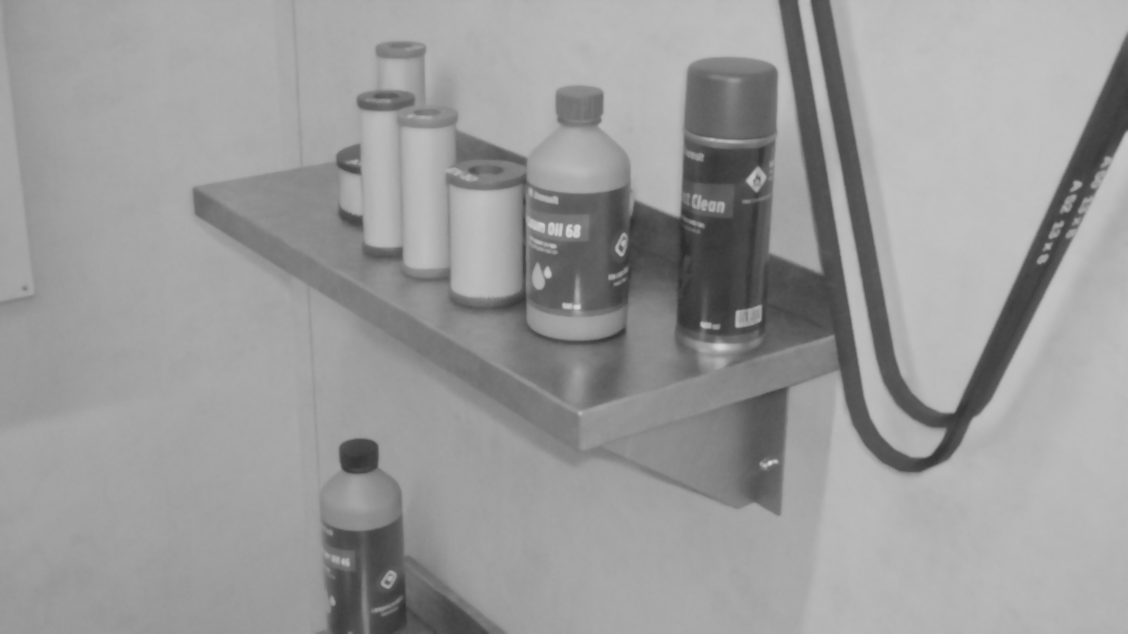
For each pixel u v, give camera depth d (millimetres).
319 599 2057
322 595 2046
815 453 1193
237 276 1875
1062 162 951
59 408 1789
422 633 1739
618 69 1293
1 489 1776
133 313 1808
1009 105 975
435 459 1704
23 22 1631
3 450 1763
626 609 1456
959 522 1085
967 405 974
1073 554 1007
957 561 1094
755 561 1282
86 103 1699
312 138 1786
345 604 1645
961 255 1033
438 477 1707
